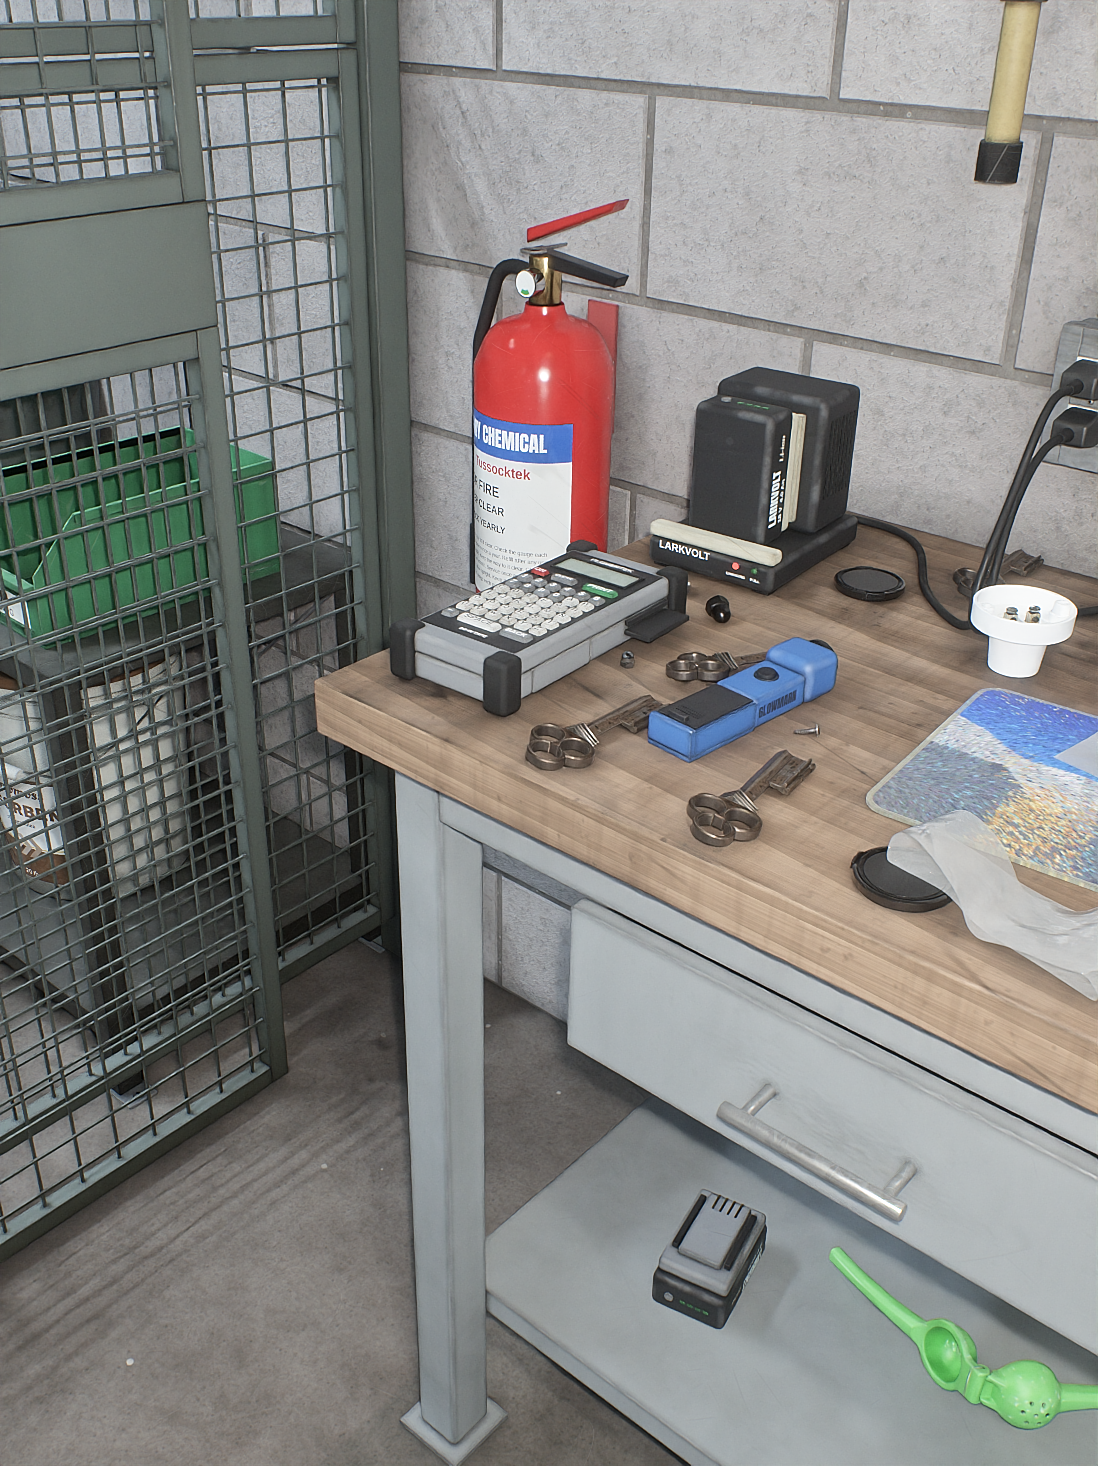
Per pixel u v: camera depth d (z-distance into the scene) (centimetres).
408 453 179.9
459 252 163.5
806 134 130.6
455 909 114.2
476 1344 141.1
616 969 99.4
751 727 99.9
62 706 161.1
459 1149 126.6
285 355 190.1
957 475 132.8
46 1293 161.1
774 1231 146.5
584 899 100.9
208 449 148.1
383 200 163.5
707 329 145.2
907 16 120.8
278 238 182.8
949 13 118.5
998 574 112.6
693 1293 135.1
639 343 151.4
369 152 160.0
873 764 96.5
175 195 135.4
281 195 179.7
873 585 121.7
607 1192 150.7
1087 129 115.0
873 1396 129.9
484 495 150.7
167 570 173.5
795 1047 90.5
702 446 121.7
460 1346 138.7
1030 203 120.0
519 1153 181.0
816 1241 145.4
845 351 135.9
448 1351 138.3
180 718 205.8
